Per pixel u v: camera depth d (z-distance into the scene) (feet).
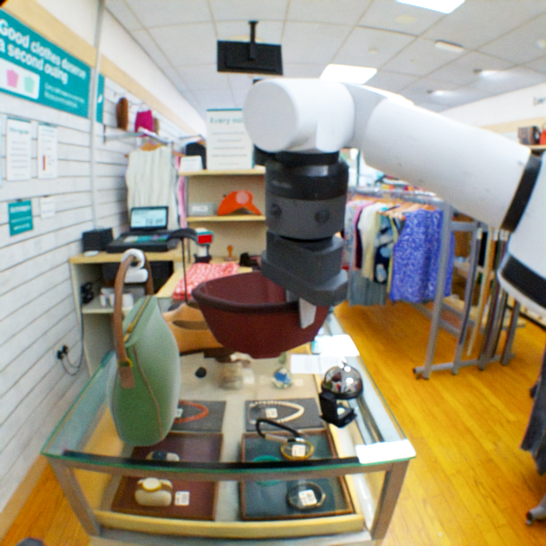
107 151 7.844
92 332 7.131
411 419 6.415
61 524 3.617
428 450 5.510
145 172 8.496
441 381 7.703
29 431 4.422
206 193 5.795
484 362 7.959
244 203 5.567
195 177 5.705
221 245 6.066
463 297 9.743
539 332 10.075
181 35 8.761
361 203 10.600
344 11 7.334
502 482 4.458
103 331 7.733
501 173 0.706
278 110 0.910
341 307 12.711
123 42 7.784
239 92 16.290
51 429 5.119
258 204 5.911
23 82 3.943
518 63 8.522
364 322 11.323
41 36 4.077
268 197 1.179
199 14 7.432
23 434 4.236
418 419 6.398
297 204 1.113
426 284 7.995
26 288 4.770
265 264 1.424
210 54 10.677
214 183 5.757
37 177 4.963
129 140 9.333
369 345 9.681
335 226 1.189
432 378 7.859
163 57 10.473
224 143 5.412
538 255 0.624
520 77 9.714
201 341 2.511
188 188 5.750
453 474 4.862
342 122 1.055
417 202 9.472
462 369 8.177
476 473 4.787
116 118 7.951
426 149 0.807
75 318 6.502
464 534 3.654
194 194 5.784
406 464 1.584
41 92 4.514
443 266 7.035
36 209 4.987
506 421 5.985
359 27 8.290
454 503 4.260
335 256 1.272
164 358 1.828
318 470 1.545
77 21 5.155
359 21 7.867
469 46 8.270
